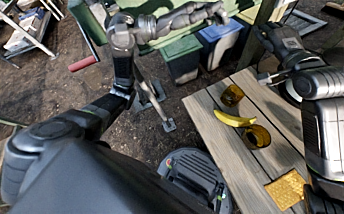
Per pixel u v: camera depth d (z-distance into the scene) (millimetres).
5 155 177
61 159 140
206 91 677
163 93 1573
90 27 389
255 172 462
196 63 1348
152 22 293
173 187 209
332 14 1759
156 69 1823
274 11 513
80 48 2521
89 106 345
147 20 296
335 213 273
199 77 1609
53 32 3171
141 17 295
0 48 3253
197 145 1196
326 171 280
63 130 218
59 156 143
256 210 411
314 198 298
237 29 1206
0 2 2014
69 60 2366
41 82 2167
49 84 2095
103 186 119
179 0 506
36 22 2833
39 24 2871
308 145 312
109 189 117
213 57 1406
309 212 300
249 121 526
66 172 131
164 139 1281
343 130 266
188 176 881
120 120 1490
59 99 1867
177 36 619
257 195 429
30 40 2281
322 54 433
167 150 1220
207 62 1489
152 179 162
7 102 2049
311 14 1834
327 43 969
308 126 303
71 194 119
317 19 1694
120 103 428
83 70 2128
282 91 580
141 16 296
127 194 113
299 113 538
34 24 2743
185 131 1284
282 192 419
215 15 316
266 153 486
